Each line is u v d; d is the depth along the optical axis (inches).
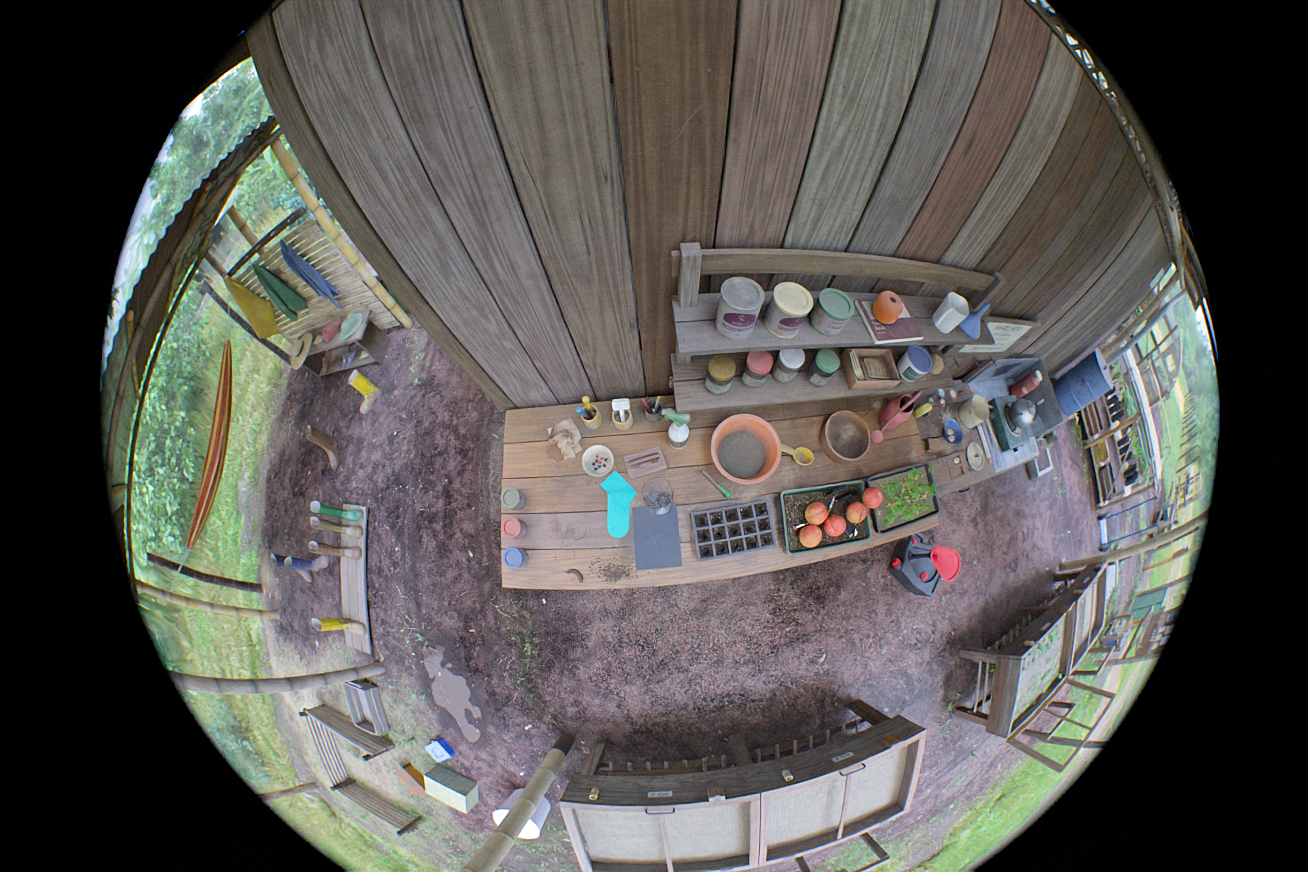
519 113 16.57
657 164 22.15
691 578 46.12
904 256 30.71
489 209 23.53
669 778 40.32
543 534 48.85
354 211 18.84
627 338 43.27
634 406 57.00
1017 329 38.97
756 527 46.78
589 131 18.94
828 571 73.49
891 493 46.40
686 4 10.58
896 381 41.03
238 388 95.86
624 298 36.32
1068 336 44.85
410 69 10.61
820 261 30.16
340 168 14.79
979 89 10.47
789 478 51.58
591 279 33.11
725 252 29.31
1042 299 34.08
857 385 41.90
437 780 39.91
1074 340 46.61
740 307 28.43
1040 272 28.35
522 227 25.97
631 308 37.98
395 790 36.64
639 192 24.44
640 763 50.19
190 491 64.00
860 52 11.97
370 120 12.63
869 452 52.72
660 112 18.11
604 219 26.56
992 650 46.86
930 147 17.81
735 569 46.43
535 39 11.77
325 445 81.86
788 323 30.74
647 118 18.49
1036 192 16.99
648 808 31.00
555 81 14.93
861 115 16.88
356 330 85.93
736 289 29.56
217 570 55.29
